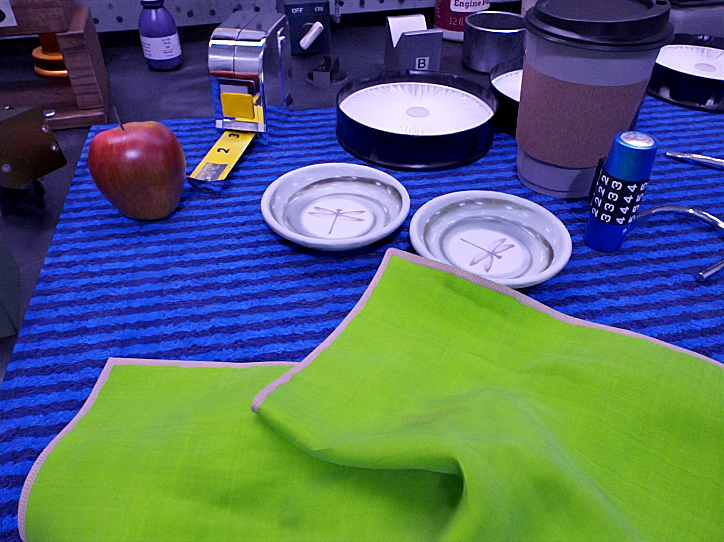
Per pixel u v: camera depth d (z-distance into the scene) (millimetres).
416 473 236
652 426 252
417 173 451
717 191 435
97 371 296
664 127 517
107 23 646
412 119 482
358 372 284
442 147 441
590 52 348
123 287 345
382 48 681
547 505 206
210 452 243
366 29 733
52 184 442
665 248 381
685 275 360
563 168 406
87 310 330
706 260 371
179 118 532
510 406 247
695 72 570
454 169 456
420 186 437
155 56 605
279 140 491
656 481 242
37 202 423
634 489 240
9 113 379
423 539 196
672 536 226
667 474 242
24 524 226
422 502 217
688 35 623
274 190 389
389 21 604
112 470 235
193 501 230
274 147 481
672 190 436
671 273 361
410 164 449
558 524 205
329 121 520
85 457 239
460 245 366
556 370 283
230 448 244
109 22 646
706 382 263
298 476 241
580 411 263
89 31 509
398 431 237
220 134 478
